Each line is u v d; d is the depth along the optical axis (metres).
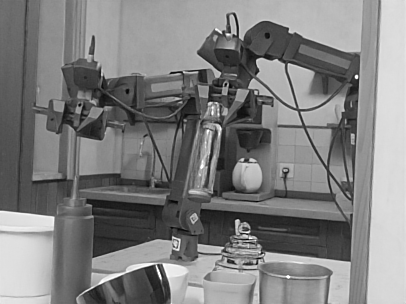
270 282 0.658
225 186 3.526
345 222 2.901
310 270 0.719
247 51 1.119
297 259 1.410
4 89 2.113
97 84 1.072
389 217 0.678
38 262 0.846
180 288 0.852
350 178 3.336
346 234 2.899
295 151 3.550
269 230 3.044
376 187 0.683
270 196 3.430
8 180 2.156
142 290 0.702
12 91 2.154
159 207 3.260
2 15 2.086
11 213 0.975
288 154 3.565
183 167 1.340
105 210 3.385
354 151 1.182
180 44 3.832
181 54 3.829
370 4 0.675
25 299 0.843
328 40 3.493
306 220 2.970
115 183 3.989
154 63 3.898
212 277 0.741
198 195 0.935
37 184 3.212
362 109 0.678
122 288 0.696
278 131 3.588
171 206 1.332
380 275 0.681
